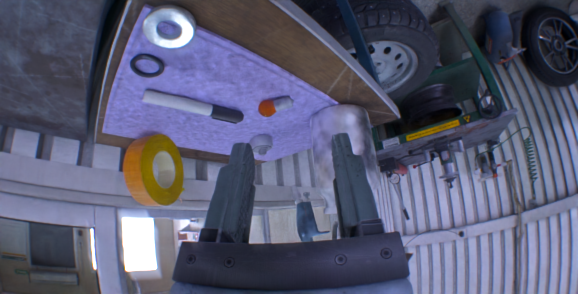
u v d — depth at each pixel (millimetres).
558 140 774
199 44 177
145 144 305
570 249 565
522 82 1014
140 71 190
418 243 1426
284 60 221
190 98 262
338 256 76
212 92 256
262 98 285
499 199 1096
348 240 81
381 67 783
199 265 80
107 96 226
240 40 185
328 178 298
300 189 846
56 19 100
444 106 1068
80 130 295
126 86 211
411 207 1571
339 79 262
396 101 1304
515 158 1045
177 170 387
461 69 932
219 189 123
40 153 276
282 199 760
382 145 1164
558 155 774
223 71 220
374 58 711
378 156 1174
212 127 356
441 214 1389
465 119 860
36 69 136
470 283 1089
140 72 190
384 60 731
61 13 98
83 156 356
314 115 335
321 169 310
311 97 293
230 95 268
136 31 144
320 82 267
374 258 73
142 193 296
